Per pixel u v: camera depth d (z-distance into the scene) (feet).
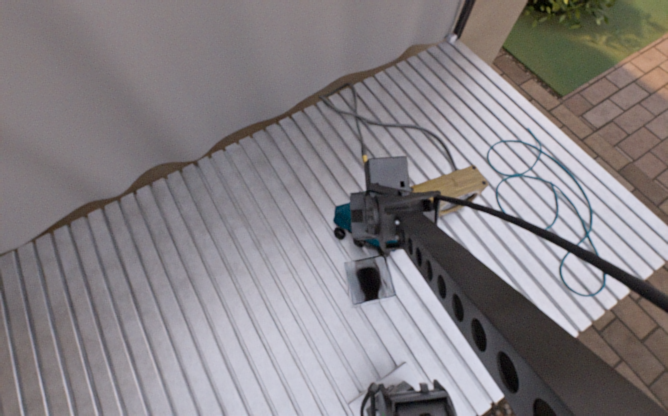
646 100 5.800
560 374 0.396
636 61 6.193
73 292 1.992
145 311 1.944
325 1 1.994
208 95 2.071
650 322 4.271
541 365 0.412
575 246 0.579
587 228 2.143
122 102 1.761
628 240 2.107
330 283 2.005
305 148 2.416
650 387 3.965
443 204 1.913
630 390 0.367
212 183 2.299
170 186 2.335
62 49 1.427
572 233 2.129
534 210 2.207
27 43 1.364
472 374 1.830
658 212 4.909
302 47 2.164
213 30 1.742
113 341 1.876
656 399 3.912
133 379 1.796
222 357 1.843
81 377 1.801
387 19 2.348
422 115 2.535
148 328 1.904
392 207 1.242
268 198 2.251
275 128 2.493
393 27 2.443
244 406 1.756
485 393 1.791
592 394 0.365
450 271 0.689
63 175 1.926
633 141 5.442
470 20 3.320
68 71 1.531
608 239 2.111
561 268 2.021
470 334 0.589
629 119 5.630
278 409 1.733
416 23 2.636
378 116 2.534
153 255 2.085
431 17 2.620
